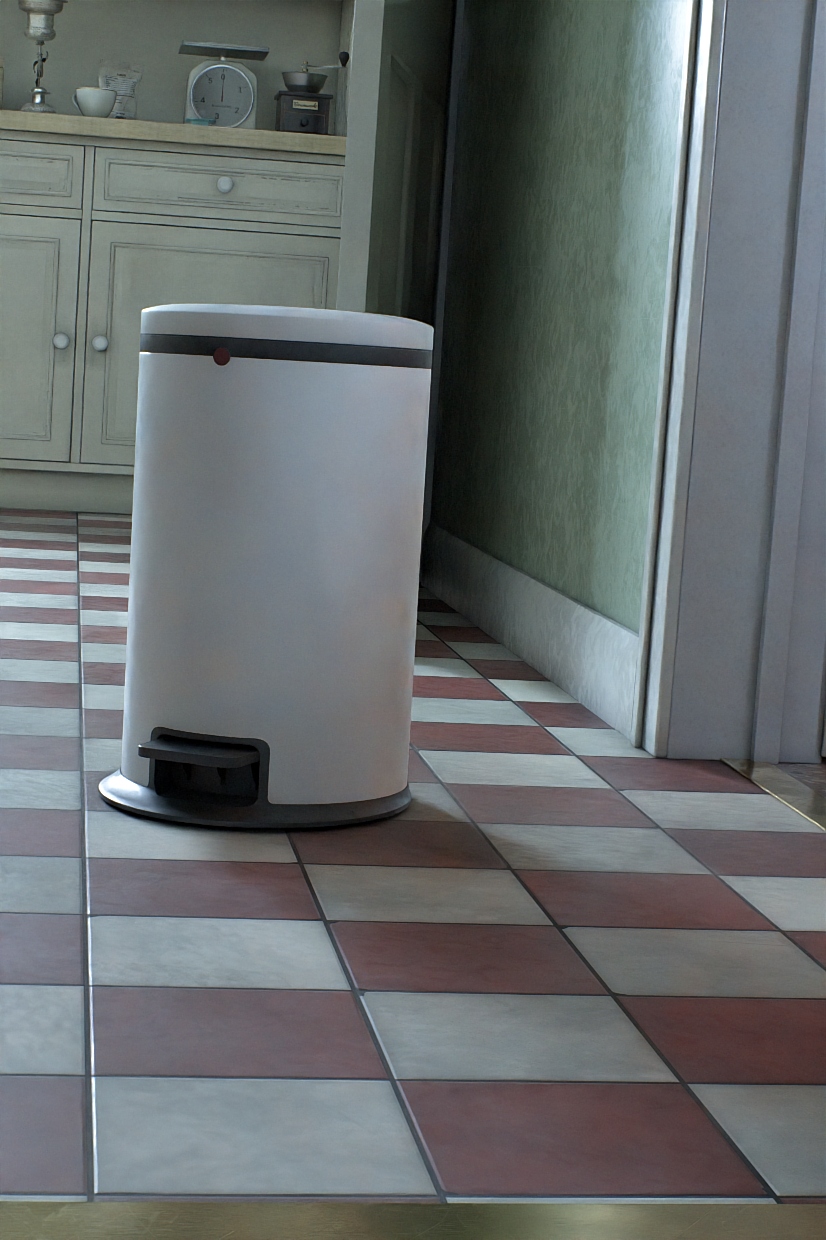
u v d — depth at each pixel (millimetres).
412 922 1586
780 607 2294
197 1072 1233
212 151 4815
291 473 1838
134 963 1437
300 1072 1244
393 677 1920
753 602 2302
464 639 3161
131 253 4816
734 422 2274
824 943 1601
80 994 1363
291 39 5246
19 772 2024
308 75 4903
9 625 2998
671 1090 1255
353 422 1850
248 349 1828
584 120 2833
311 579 1852
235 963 1453
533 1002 1409
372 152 2957
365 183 2963
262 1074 1237
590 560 2694
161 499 1881
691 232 2257
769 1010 1424
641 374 2493
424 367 1916
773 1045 1351
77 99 4842
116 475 4903
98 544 4197
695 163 2253
